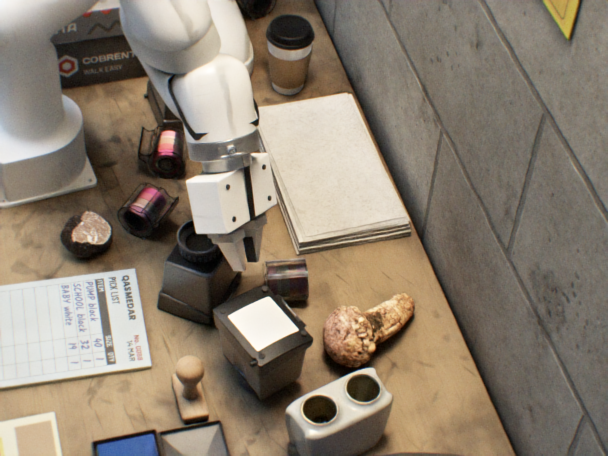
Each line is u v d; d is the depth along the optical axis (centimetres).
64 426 140.5
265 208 139.8
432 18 145.7
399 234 161.6
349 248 160.4
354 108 175.0
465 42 136.9
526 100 123.7
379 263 158.9
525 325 133.5
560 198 119.7
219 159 133.0
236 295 154.3
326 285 156.1
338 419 134.1
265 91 179.4
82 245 153.8
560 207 120.1
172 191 165.4
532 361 133.2
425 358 149.4
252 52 180.0
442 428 142.9
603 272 113.4
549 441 132.3
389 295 155.5
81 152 164.0
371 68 172.3
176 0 127.0
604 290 113.8
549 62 117.1
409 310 151.1
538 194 124.6
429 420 143.5
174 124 170.8
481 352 148.1
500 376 143.3
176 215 162.6
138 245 158.8
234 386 145.3
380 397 136.0
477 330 148.2
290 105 174.4
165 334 149.7
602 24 105.9
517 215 130.7
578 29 110.3
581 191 115.1
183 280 147.2
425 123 154.2
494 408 145.2
